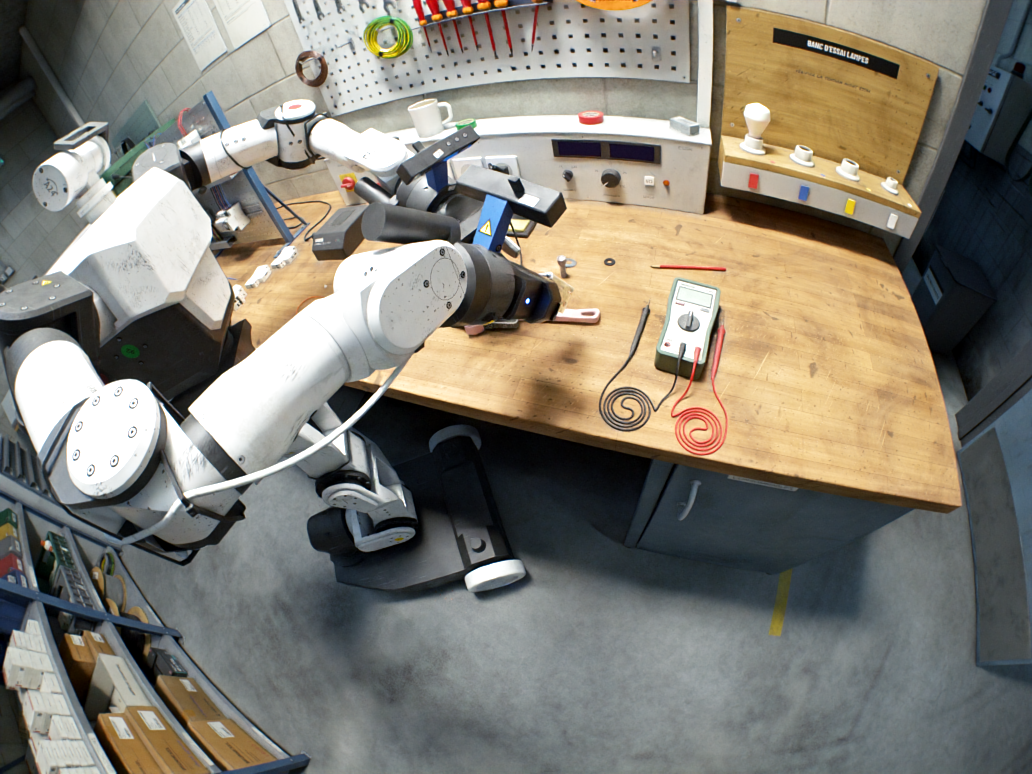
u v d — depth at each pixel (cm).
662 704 96.3
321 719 104.5
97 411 14.3
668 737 88.9
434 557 122.0
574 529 136.6
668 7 50.8
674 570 121.5
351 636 124.0
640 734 91.6
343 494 84.6
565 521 138.8
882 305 59.5
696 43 56.4
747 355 59.4
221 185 93.1
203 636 125.3
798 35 43.3
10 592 47.0
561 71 72.4
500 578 115.5
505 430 163.6
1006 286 87.4
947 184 124.6
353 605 131.1
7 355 14.7
